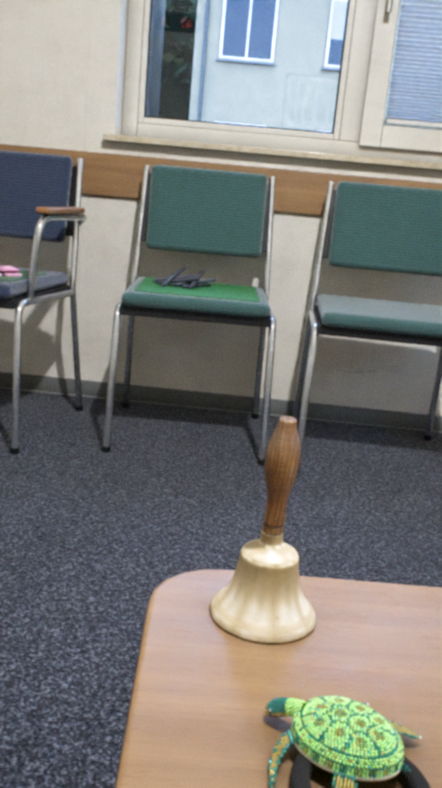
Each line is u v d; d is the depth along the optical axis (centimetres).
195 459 225.1
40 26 248.3
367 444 253.6
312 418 275.2
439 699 50.6
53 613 139.4
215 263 264.5
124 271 267.1
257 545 57.1
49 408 261.4
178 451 230.5
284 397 275.2
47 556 160.0
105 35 247.9
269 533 56.5
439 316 219.3
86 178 258.2
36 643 130.1
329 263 244.7
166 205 245.7
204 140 265.8
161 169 244.6
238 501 197.4
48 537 168.4
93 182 258.4
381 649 55.7
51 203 238.7
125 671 124.8
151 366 275.2
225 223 246.4
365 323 207.9
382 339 210.7
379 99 257.0
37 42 249.6
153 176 245.0
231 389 275.7
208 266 264.9
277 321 268.4
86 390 277.9
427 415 273.0
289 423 54.3
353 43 255.1
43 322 273.5
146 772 42.1
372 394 273.0
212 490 203.0
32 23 248.2
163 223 246.3
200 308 212.5
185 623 56.8
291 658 53.7
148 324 271.4
